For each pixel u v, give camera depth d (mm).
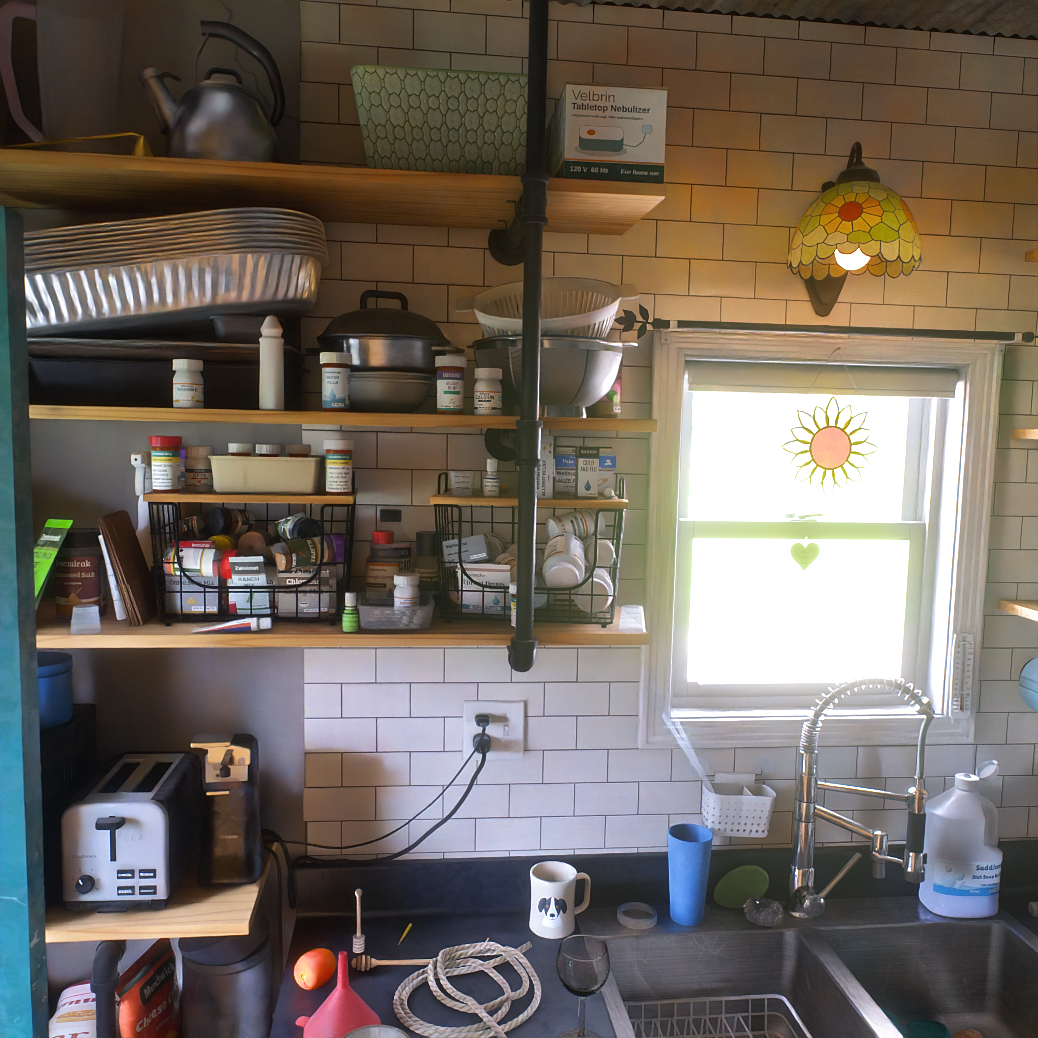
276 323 1362
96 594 1455
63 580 1438
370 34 1599
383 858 1719
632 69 1655
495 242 1655
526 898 1772
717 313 1719
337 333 1447
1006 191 1757
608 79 1652
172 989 1610
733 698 1863
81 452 1620
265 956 1596
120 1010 1508
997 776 1884
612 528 1739
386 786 1743
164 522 1509
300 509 1672
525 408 1363
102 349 1382
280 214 1350
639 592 1758
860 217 1465
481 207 1485
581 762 1781
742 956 1715
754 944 1716
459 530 1482
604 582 1541
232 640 1388
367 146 1386
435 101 1374
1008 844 1882
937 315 1767
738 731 1796
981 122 1737
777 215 1712
